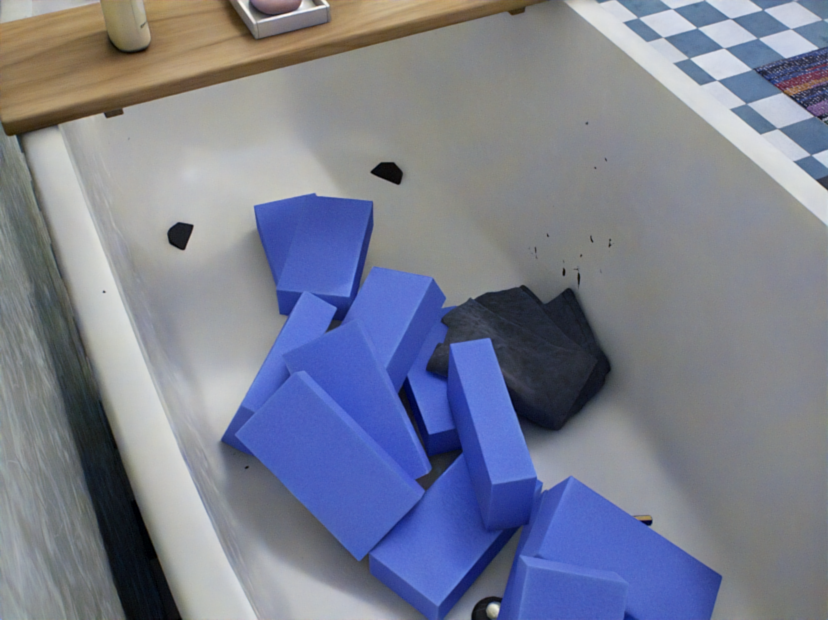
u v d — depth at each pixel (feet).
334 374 3.585
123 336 2.460
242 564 3.159
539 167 4.219
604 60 3.564
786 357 3.090
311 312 3.961
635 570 3.156
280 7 3.399
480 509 3.481
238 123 5.114
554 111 3.985
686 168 3.301
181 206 4.873
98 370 2.400
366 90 5.163
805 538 3.168
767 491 3.318
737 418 3.399
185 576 1.993
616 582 2.903
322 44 3.356
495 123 4.456
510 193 4.497
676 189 3.385
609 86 3.580
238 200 4.943
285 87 5.155
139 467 2.182
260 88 5.104
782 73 6.796
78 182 2.925
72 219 2.782
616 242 3.829
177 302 4.407
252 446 3.430
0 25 3.423
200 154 5.044
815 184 2.909
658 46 7.067
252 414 3.607
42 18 3.458
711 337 3.431
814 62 6.899
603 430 3.925
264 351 4.242
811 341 2.960
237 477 3.730
